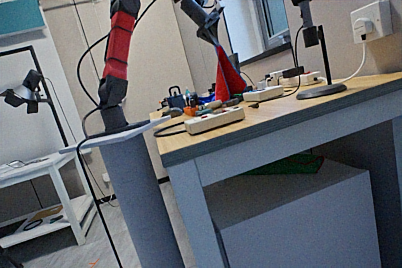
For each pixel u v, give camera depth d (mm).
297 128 468
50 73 2489
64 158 2161
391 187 703
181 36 2881
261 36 1530
